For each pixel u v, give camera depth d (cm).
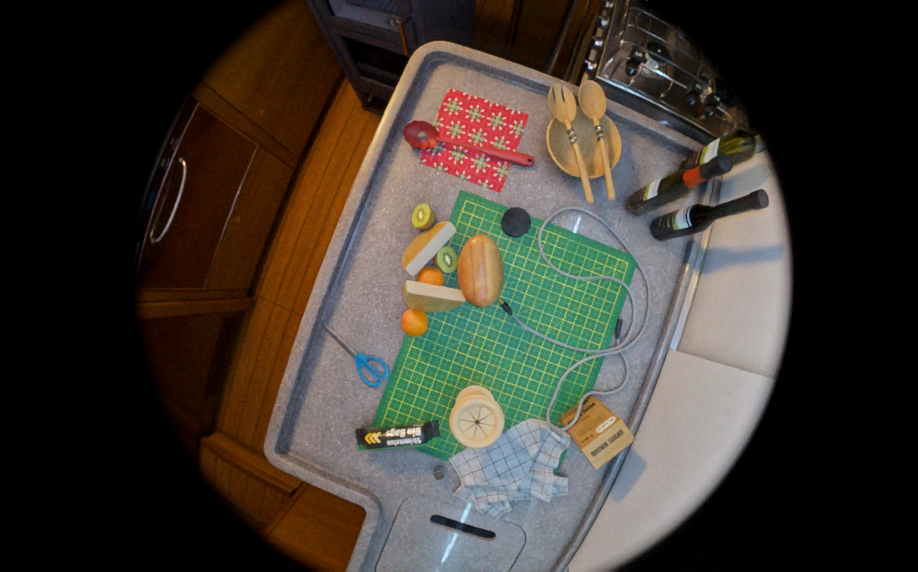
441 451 63.6
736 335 47.7
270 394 154.8
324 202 158.7
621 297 64.9
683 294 63.0
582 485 63.6
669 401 56.0
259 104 111.0
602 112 60.4
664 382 59.7
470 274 57.6
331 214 158.5
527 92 66.9
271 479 136.9
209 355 132.8
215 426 153.9
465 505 63.4
